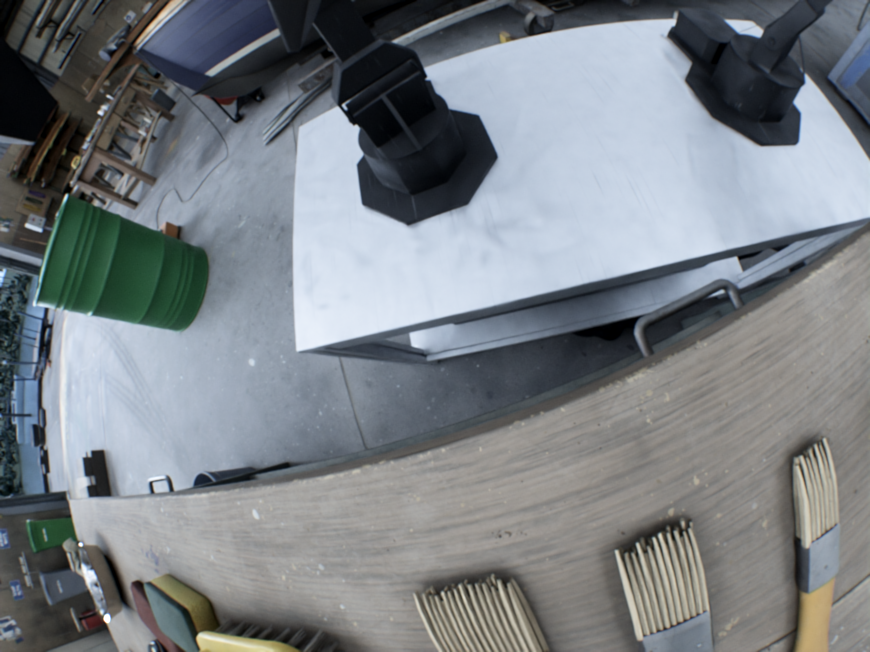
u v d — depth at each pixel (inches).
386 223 15.78
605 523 4.04
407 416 38.97
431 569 4.86
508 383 35.43
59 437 120.95
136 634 9.01
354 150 17.80
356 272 15.85
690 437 3.82
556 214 12.77
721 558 3.03
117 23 122.21
